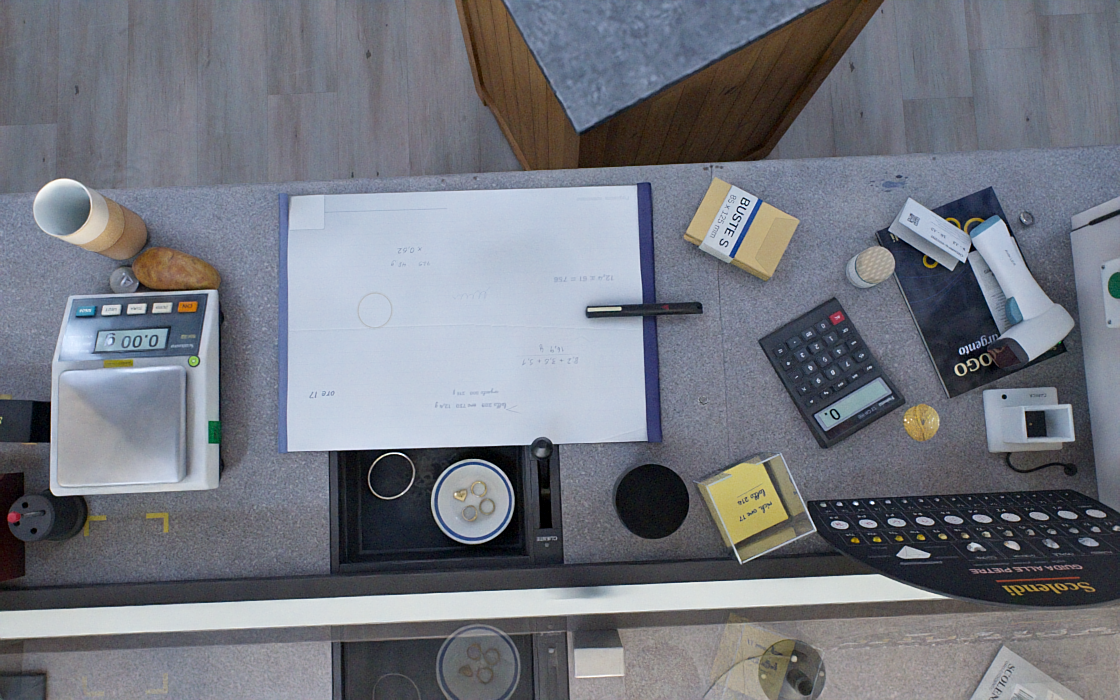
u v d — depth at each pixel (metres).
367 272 0.999
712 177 1.014
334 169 2.051
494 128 2.058
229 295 1.004
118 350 0.929
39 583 0.970
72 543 0.975
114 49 2.087
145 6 2.098
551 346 0.988
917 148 2.044
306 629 0.938
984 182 1.011
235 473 0.981
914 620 0.958
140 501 0.979
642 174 1.015
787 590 0.871
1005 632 0.956
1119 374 0.908
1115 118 2.048
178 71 2.080
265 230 1.012
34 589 0.946
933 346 0.982
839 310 0.984
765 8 1.141
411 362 0.987
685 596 0.863
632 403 0.980
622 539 0.970
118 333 0.939
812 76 1.554
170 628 0.815
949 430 0.980
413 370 0.986
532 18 1.142
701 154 1.712
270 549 0.972
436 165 2.050
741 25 1.139
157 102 2.072
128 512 0.978
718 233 0.978
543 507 1.099
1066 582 0.767
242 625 0.814
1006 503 0.939
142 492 0.980
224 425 0.987
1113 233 0.908
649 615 0.936
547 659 0.957
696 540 0.969
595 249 0.999
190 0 2.099
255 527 0.975
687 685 0.952
